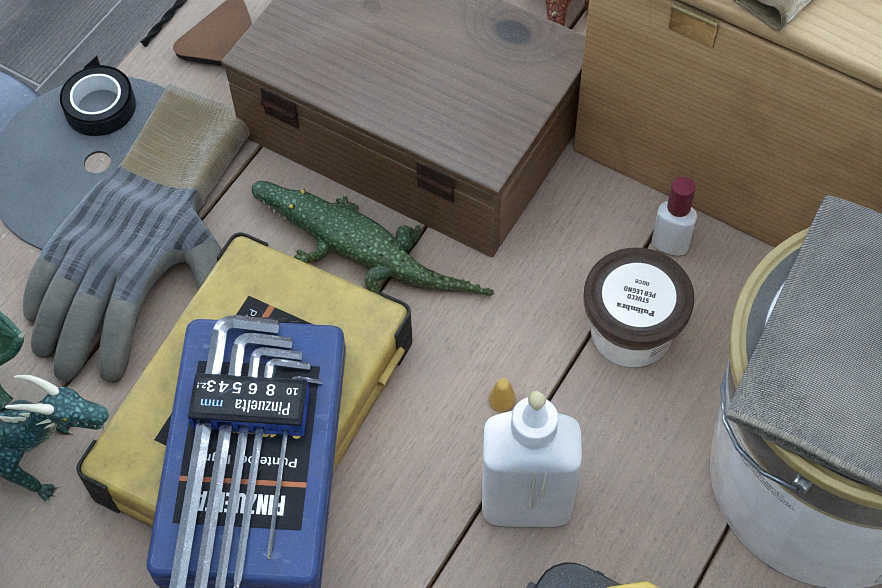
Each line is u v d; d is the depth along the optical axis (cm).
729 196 112.2
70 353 107.3
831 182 104.2
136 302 107.7
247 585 94.0
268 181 117.9
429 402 107.7
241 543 93.6
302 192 113.3
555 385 108.4
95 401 108.1
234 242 109.5
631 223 115.4
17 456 101.1
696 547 101.8
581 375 108.7
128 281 108.1
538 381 108.5
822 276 90.0
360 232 111.6
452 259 113.9
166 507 95.5
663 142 111.4
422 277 110.8
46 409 95.9
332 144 113.1
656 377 108.5
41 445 106.3
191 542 93.4
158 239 110.7
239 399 97.3
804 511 89.9
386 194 114.8
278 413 96.7
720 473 99.8
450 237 114.8
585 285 105.9
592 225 115.4
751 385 86.3
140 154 116.6
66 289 108.2
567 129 116.9
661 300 105.3
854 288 89.4
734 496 98.0
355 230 111.7
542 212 116.1
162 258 109.7
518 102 109.8
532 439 91.0
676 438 106.0
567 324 110.9
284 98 111.4
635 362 107.8
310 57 112.2
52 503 104.0
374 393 106.3
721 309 111.4
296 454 97.3
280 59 112.2
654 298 105.4
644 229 115.1
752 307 90.2
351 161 113.6
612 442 105.9
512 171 106.7
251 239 109.7
